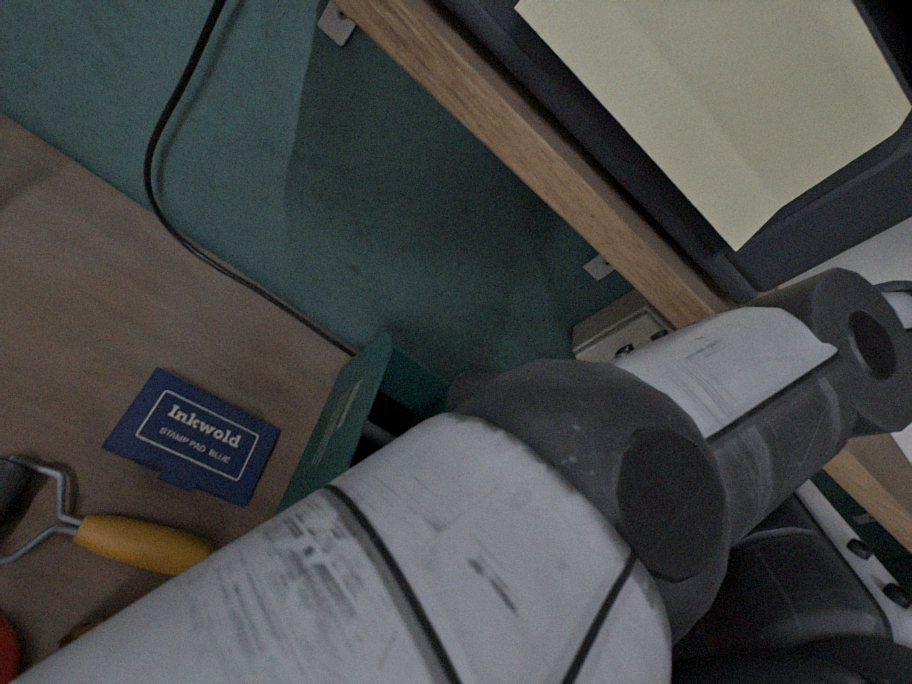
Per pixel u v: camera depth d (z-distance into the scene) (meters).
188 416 0.425
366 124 0.417
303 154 0.446
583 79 0.138
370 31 0.144
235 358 0.496
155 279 0.480
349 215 0.483
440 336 0.575
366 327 0.587
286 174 0.463
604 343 0.478
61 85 0.441
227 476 0.423
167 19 0.386
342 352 0.586
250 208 0.498
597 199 0.168
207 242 0.539
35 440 0.365
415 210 0.466
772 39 0.132
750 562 0.064
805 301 0.068
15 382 0.373
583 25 0.132
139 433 0.395
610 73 0.139
